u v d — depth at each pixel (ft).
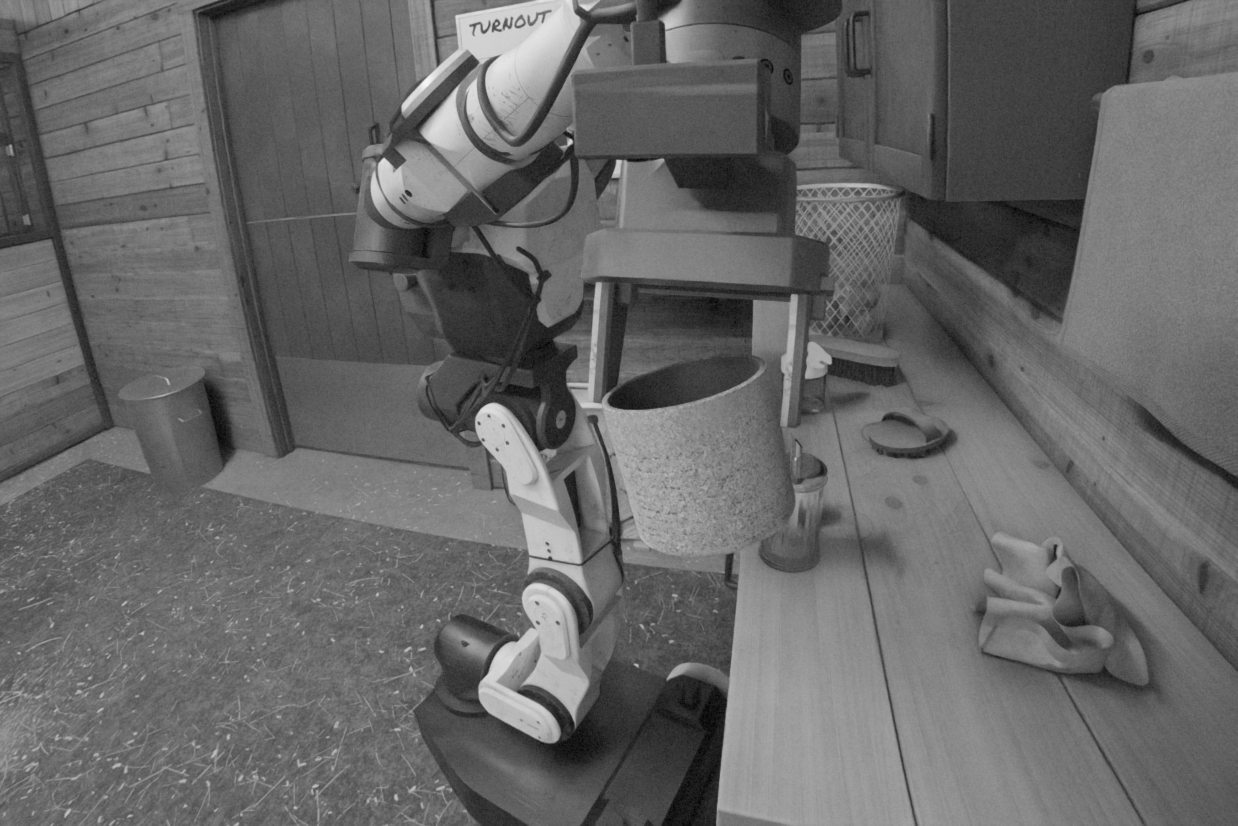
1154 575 1.882
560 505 3.123
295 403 9.592
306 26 7.711
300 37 7.785
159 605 6.227
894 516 2.440
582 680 3.514
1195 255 1.351
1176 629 1.669
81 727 4.678
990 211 3.489
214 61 8.215
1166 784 1.278
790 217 0.885
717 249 0.897
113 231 9.668
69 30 8.848
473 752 3.886
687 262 0.912
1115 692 1.510
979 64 2.191
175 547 7.313
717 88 0.635
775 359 4.299
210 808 3.988
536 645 4.303
